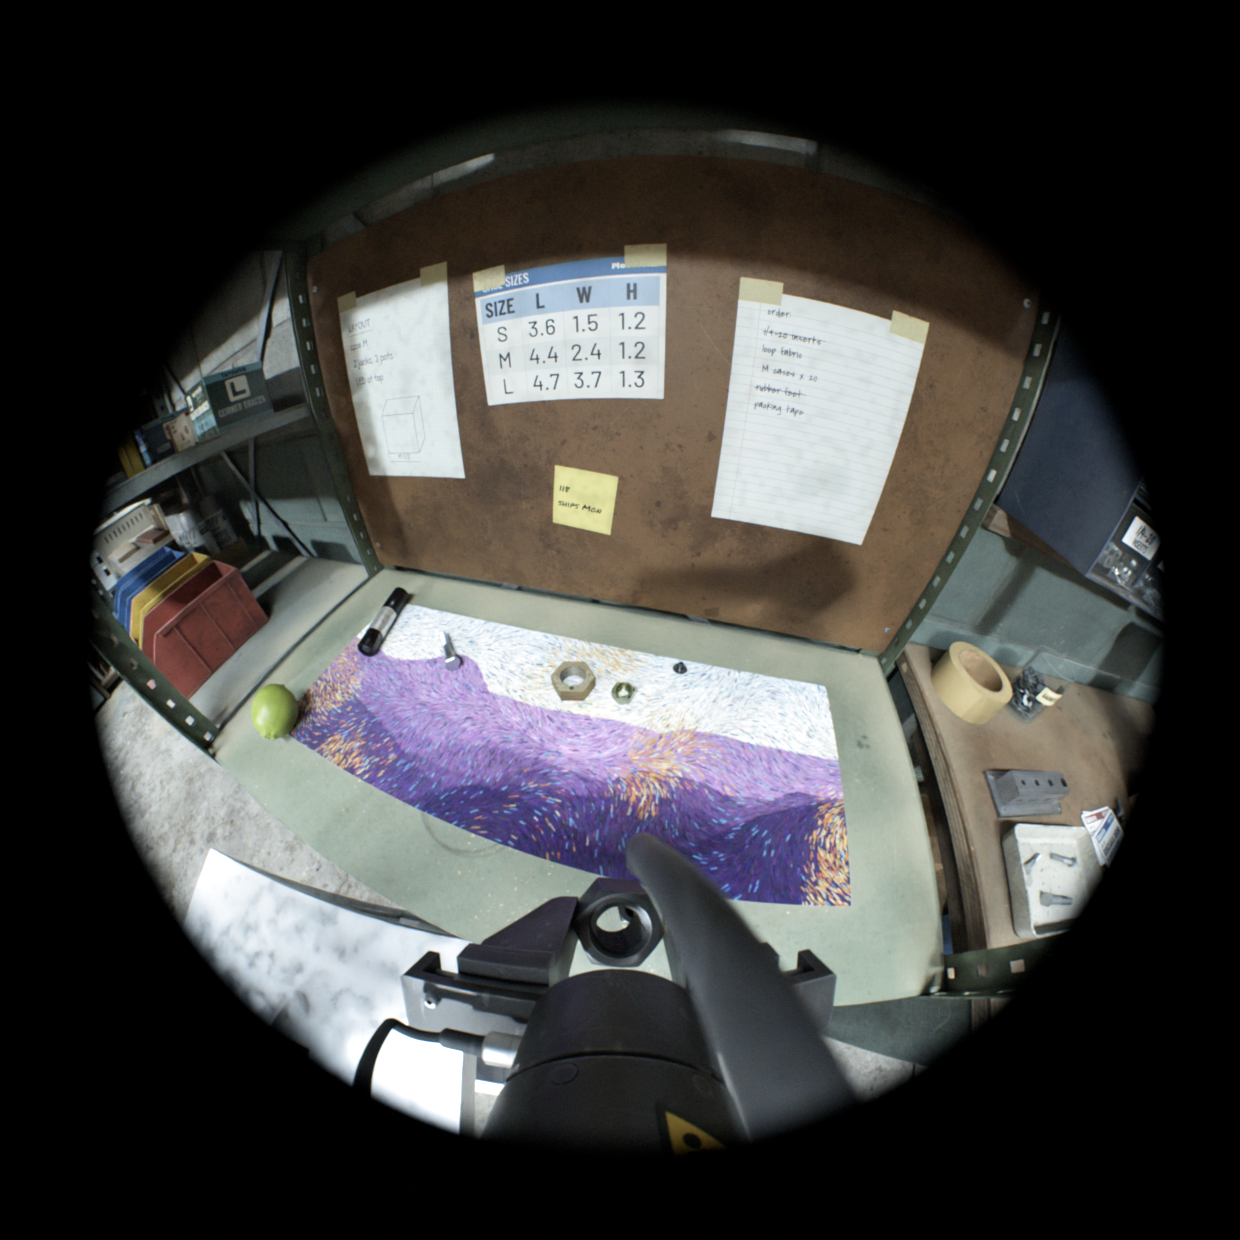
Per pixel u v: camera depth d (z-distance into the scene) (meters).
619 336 0.278
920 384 0.229
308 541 0.619
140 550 0.518
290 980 0.165
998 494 0.275
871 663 0.457
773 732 0.365
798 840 0.272
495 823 0.278
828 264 0.185
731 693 0.406
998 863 0.190
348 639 0.444
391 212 0.194
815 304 0.215
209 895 0.190
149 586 0.340
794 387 0.274
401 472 0.434
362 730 0.332
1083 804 0.202
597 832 0.280
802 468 0.326
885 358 0.226
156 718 0.926
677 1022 0.055
